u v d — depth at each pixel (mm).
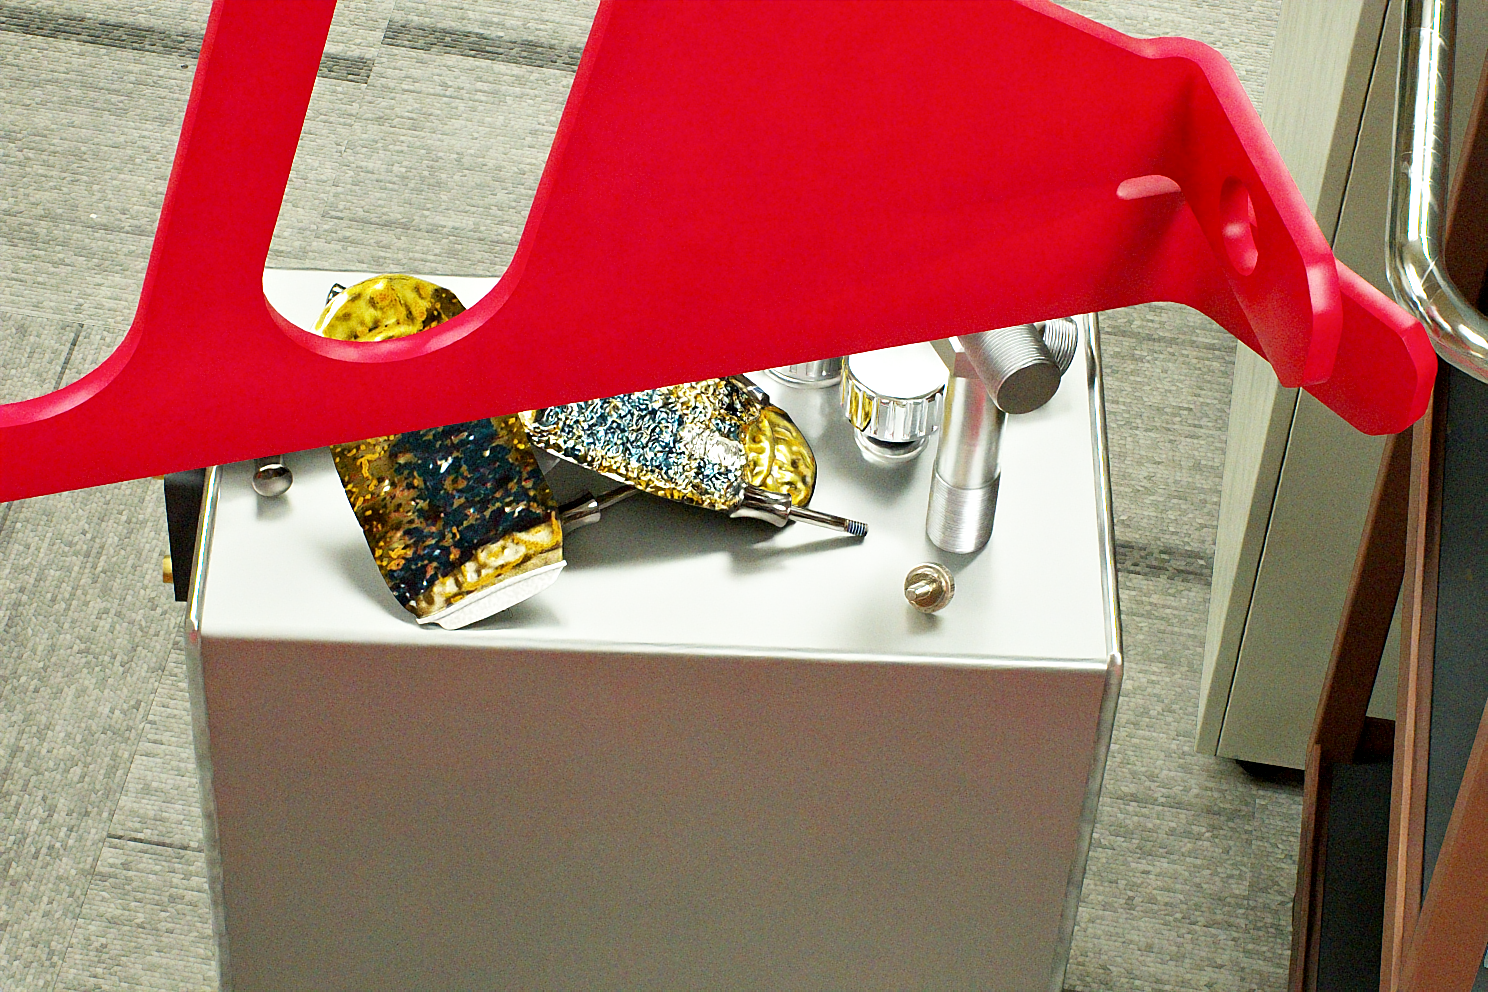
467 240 2338
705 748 1500
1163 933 2013
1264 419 1884
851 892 1572
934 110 861
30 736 2065
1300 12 2130
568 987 1626
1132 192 904
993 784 1516
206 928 1986
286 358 863
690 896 1575
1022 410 1375
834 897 1574
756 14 824
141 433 868
